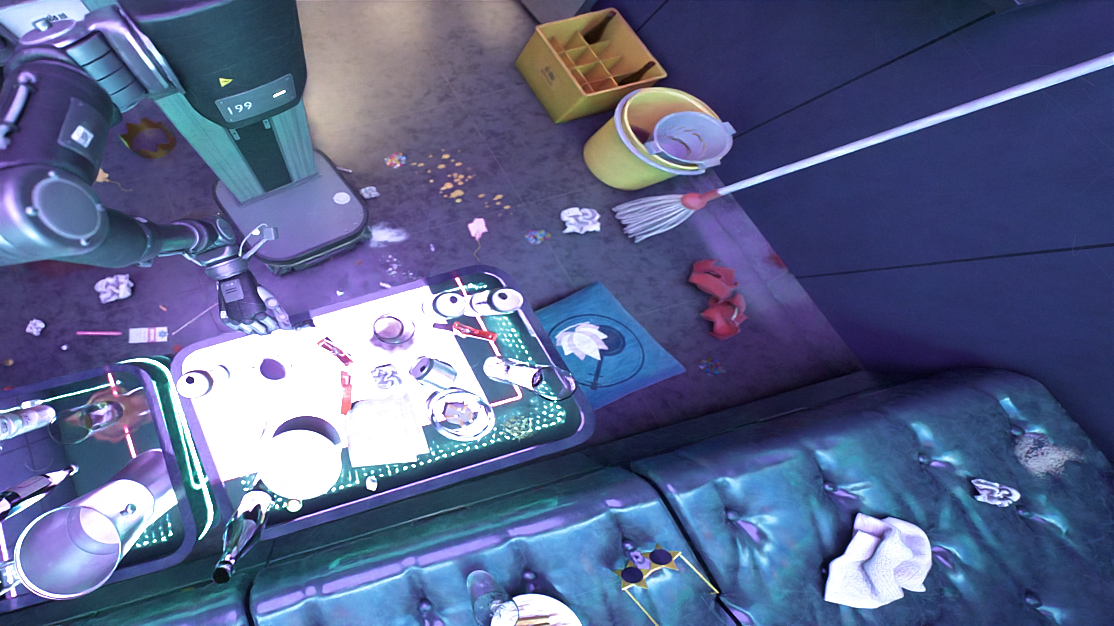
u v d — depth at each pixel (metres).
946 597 0.787
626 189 1.444
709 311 1.321
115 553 0.707
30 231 0.271
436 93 1.571
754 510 0.834
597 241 1.411
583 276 1.382
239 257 0.613
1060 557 0.796
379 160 1.506
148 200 1.486
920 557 0.767
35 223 0.273
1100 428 0.843
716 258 1.387
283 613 0.802
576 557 0.813
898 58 0.884
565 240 1.414
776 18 1.044
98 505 0.659
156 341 1.357
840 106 1.002
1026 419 0.867
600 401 1.174
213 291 1.397
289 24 0.427
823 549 0.815
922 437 0.864
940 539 0.822
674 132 1.280
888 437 0.856
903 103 0.904
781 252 1.272
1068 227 0.777
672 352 1.314
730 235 1.401
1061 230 0.786
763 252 1.323
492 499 1.020
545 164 1.487
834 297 1.190
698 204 1.183
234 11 0.376
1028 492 0.831
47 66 0.347
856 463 0.846
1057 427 0.856
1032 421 0.865
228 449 0.772
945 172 0.890
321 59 1.622
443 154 1.506
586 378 1.173
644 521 0.828
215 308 1.382
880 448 0.850
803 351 1.306
